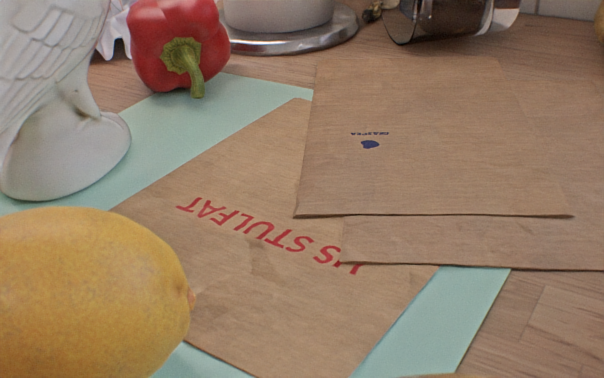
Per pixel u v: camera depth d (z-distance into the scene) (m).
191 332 0.280
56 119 0.381
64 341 0.210
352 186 0.369
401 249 0.320
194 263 0.321
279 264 0.317
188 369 0.264
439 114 0.445
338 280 0.305
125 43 0.574
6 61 0.326
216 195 0.373
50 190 0.375
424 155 0.396
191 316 0.289
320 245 0.328
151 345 0.226
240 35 0.579
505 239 0.324
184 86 0.497
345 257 0.316
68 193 0.380
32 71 0.336
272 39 0.566
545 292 0.294
